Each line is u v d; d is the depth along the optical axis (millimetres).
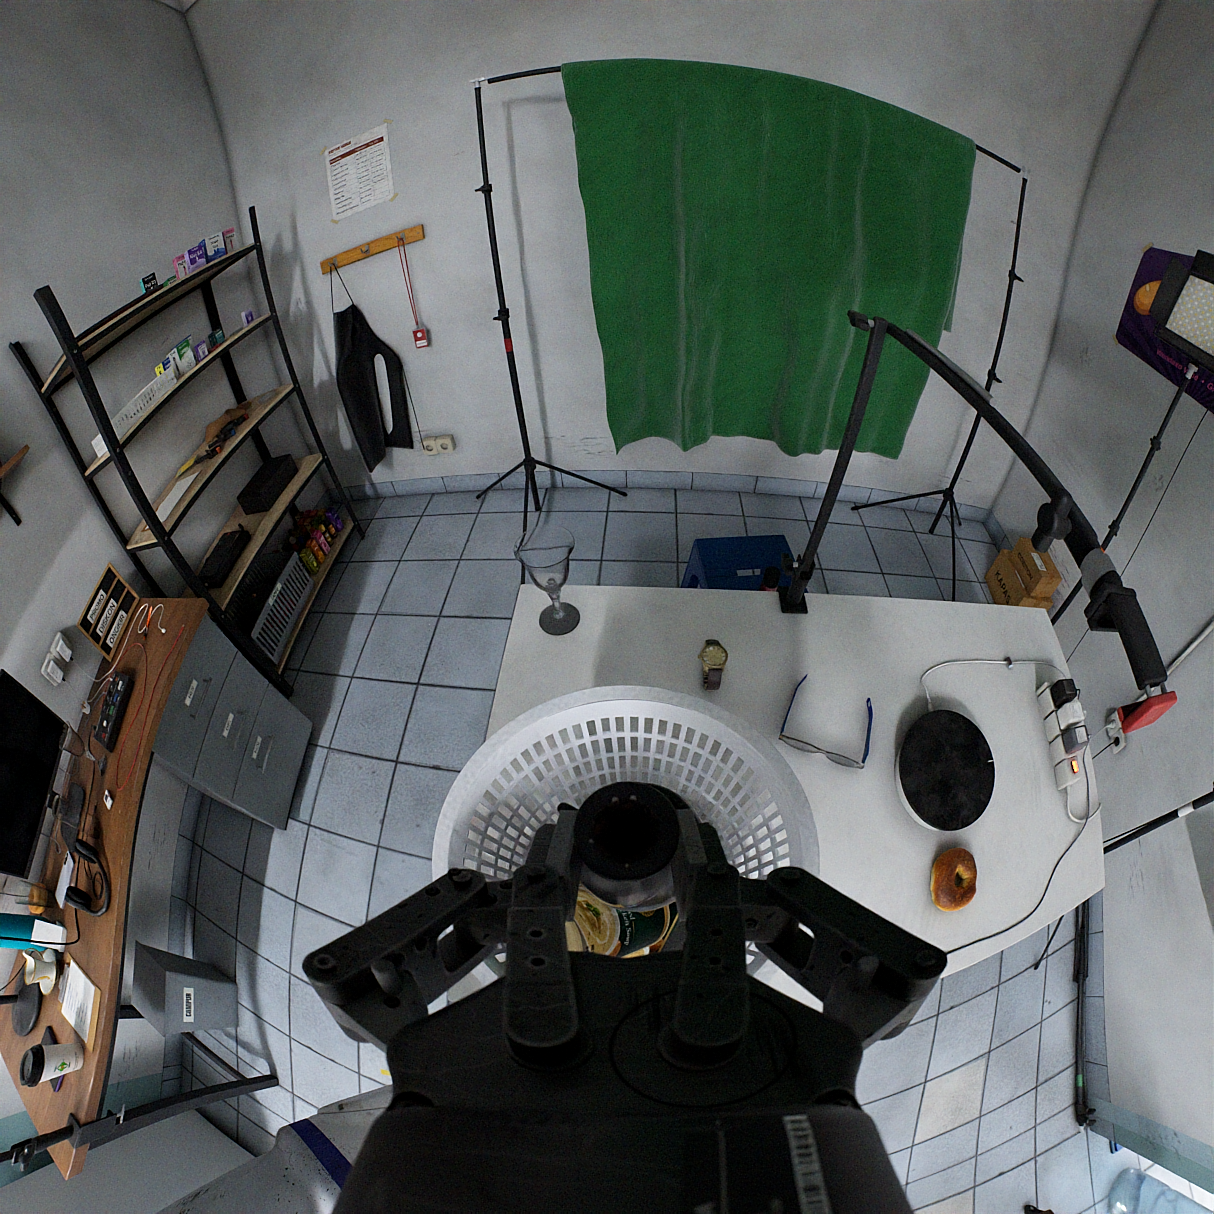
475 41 428
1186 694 494
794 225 916
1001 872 453
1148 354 451
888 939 69
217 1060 443
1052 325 959
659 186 896
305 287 1269
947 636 732
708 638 760
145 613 876
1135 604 111
